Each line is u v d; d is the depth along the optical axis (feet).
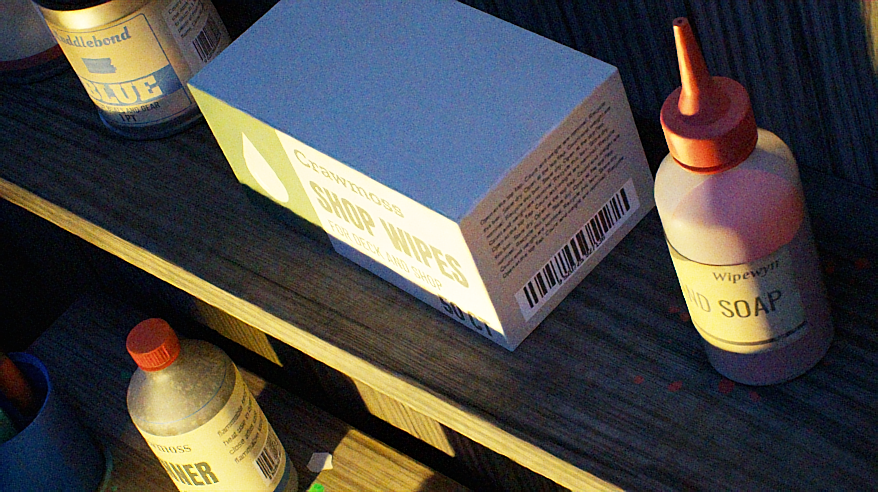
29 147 3.707
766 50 2.941
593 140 2.931
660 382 2.862
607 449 2.808
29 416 5.350
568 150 2.898
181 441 4.853
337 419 5.363
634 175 3.036
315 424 5.373
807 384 2.779
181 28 3.478
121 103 3.545
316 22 3.201
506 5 3.348
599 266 3.055
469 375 2.983
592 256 3.038
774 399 2.778
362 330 3.116
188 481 4.986
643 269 3.023
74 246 6.121
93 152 3.638
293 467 5.225
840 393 2.751
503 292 2.916
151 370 4.792
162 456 4.940
